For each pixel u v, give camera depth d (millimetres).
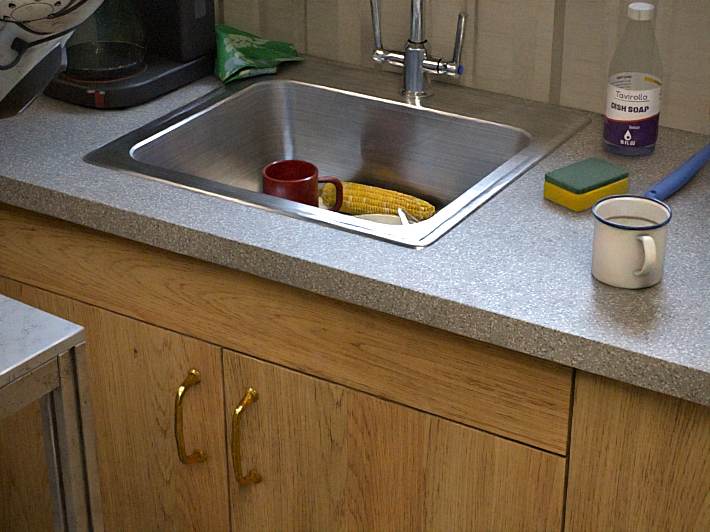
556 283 1694
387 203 2217
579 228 1823
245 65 2275
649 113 1985
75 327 1573
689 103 2092
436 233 1804
